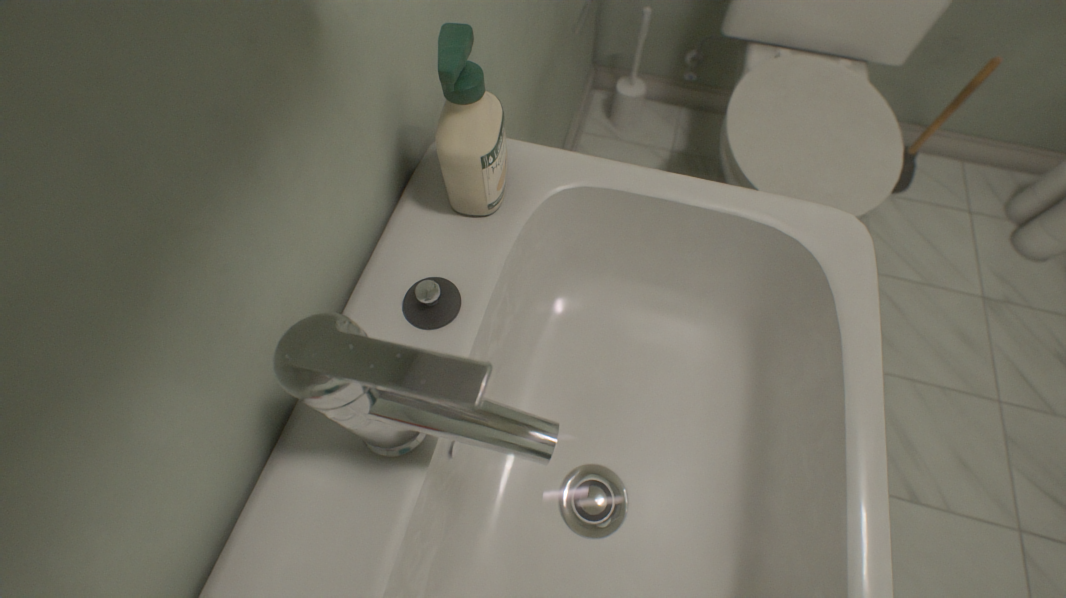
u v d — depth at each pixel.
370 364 0.221
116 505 0.247
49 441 0.207
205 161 0.249
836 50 1.209
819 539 0.368
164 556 0.287
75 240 0.198
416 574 0.378
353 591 0.320
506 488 0.476
